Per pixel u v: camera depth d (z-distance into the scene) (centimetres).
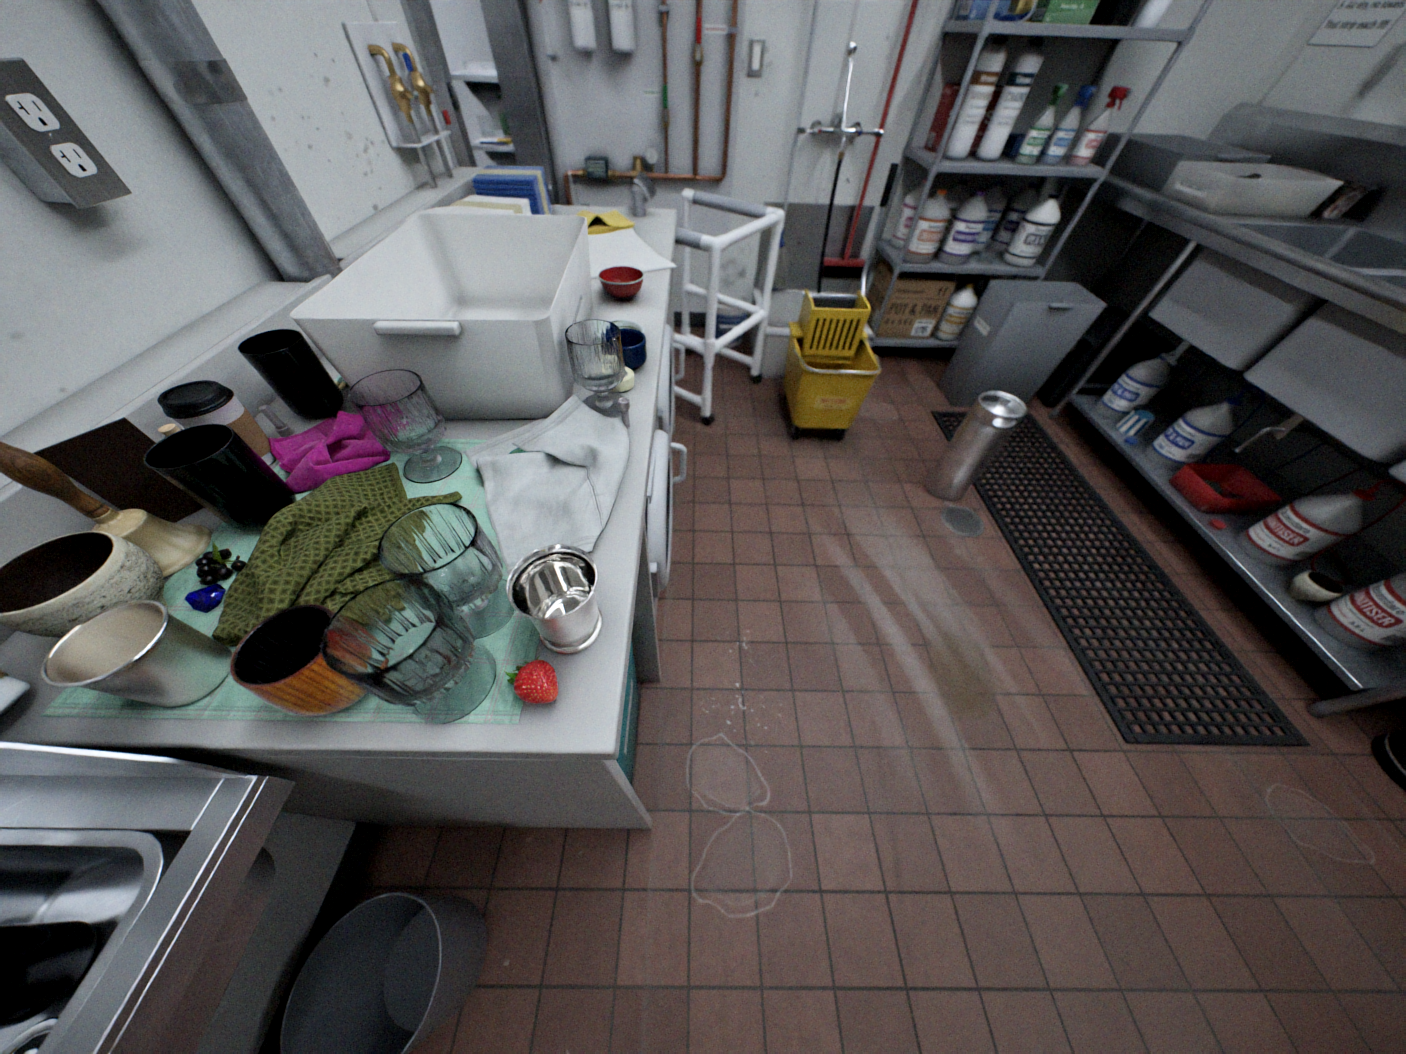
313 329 51.9
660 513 96.0
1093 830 109.8
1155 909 100.2
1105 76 192.5
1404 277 124.5
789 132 208.1
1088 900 100.9
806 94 197.9
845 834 107.8
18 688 35.7
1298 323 137.9
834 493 186.4
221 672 38.3
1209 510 160.5
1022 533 173.0
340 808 73.9
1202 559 168.2
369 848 102.4
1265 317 142.8
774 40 185.0
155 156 59.1
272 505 48.3
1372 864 106.8
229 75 59.1
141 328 58.1
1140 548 169.6
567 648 41.1
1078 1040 86.8
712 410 223.6
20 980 35.6
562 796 58.6
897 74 188.3
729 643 140.1
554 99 198.9
